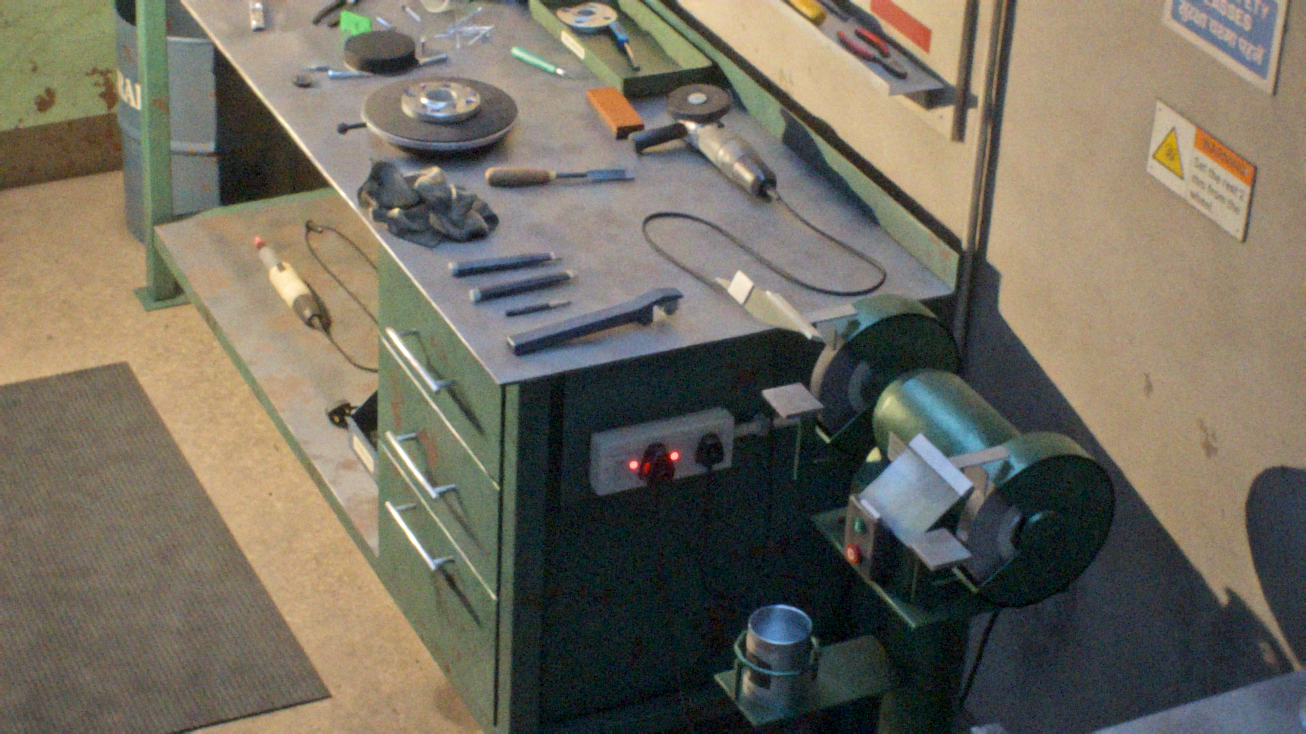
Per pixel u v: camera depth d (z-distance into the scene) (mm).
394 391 4431
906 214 4241
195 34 6125
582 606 4255
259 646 4771
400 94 4566
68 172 6272
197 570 4955
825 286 4150
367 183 4267
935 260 4187
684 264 4189
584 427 4015
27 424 5352
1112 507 3482
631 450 4019
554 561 4186
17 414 5387
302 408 5108
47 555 4971
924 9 4134
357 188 4282
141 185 5948
